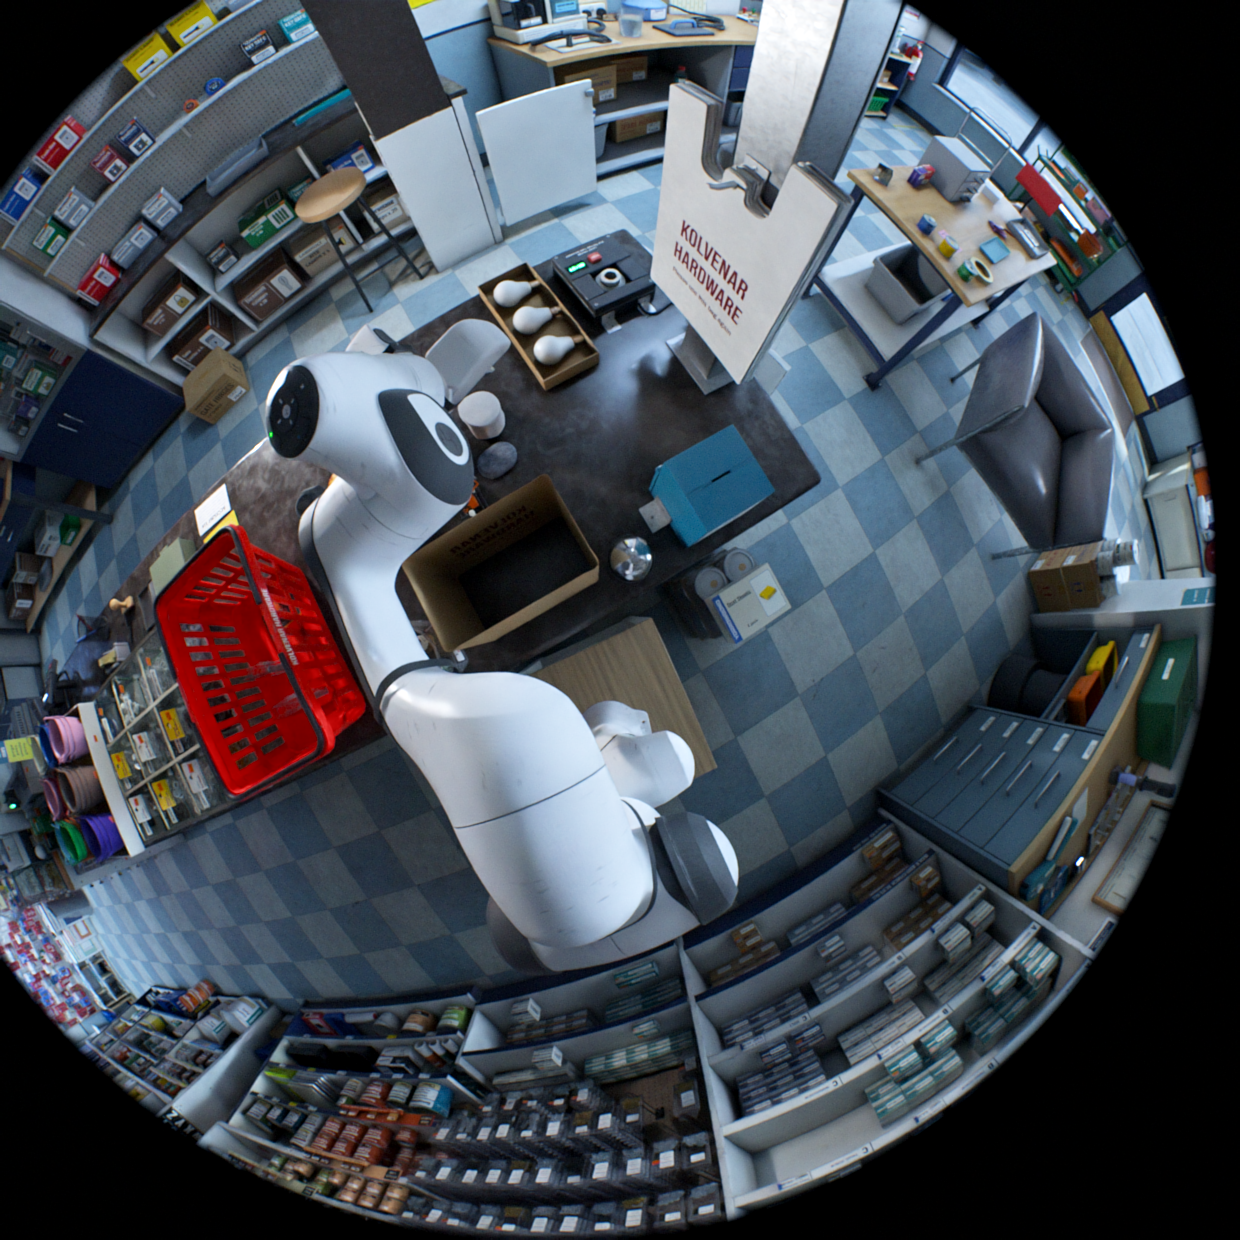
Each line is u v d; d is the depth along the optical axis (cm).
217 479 191.6
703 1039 85.3
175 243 109.3
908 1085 30.4
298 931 167.3
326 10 44.5
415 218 148.4
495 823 22.8
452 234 167.1
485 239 179.4
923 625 149.6
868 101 19.2
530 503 66.5
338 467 30.0
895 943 88.5
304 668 67.9
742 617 113.3
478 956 157.6
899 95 155.5
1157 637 50.7
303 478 89.7
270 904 170.1
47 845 84.3
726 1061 72.2
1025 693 119.6
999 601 144.2
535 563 82.5
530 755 24.0
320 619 84.4
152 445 202.4
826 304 165.4
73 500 193.2
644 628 98.0
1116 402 129.8
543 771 23.7
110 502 205.0
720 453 63.2
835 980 92.1
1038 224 122.3
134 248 106.0
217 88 65.9
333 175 126.0
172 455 198.6
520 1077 101.5
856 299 146.2
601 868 22.3
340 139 131.9
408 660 34.3
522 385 85.8
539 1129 63.8
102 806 78.7
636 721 88.9
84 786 66.9
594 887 21.7
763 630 158.4
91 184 64.0
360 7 48.8
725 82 125.1
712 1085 64.0
